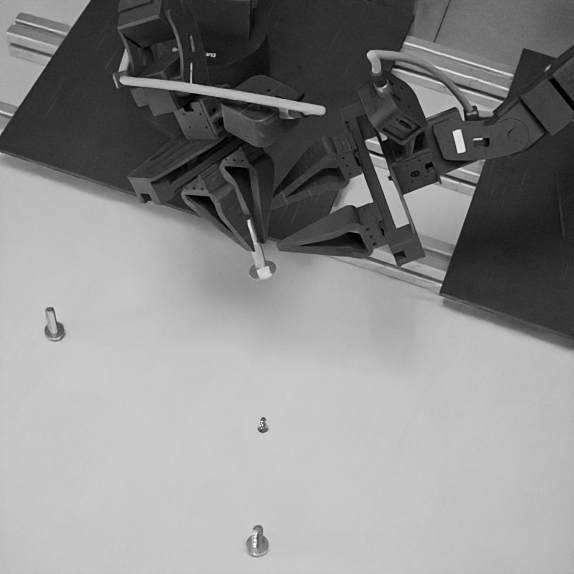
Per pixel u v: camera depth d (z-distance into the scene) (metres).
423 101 1.431
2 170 1.357
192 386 1.212
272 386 1.214
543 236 1.269
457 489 1.157
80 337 1.239
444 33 2.712
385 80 0.887
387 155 0.969
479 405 1.208
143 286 1.276
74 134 1.329
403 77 1.442
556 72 0.930
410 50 1.431
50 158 1.309
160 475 1.157
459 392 1.216
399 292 1.280
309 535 1.128
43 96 1.359
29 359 1.223
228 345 1.239
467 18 2.742
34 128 1.332
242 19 1.276
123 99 1.359
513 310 1.217
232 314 1.260
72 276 1.281
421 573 1.109
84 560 1.107
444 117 0.972
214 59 1.284
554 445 1.185
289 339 1.245
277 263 1.297
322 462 1.170
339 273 1.292
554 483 1.162
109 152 1.315
